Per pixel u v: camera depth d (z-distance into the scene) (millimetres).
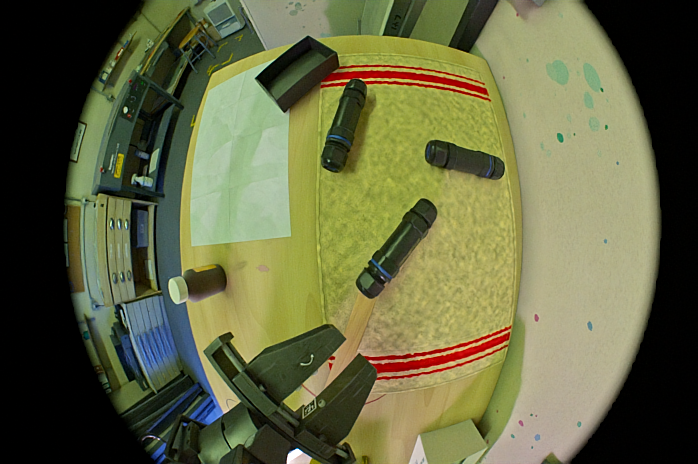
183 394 745
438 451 150
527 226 205
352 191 211
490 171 186
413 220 179
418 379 203
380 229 210
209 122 220
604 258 61
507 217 210
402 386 202
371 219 210
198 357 1067
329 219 210
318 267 208
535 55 109
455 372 203
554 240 148
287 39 768
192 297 146
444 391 205
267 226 214
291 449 64
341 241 209
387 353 204
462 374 202
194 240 213
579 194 102
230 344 97
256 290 211
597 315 56
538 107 145
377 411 204
